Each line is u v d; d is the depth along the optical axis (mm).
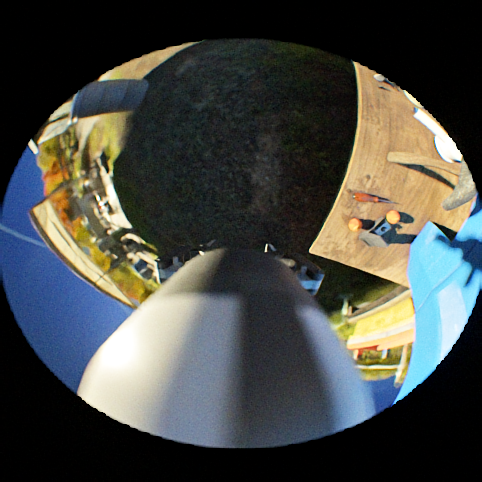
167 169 1132
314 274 95
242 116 551
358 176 224
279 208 992
